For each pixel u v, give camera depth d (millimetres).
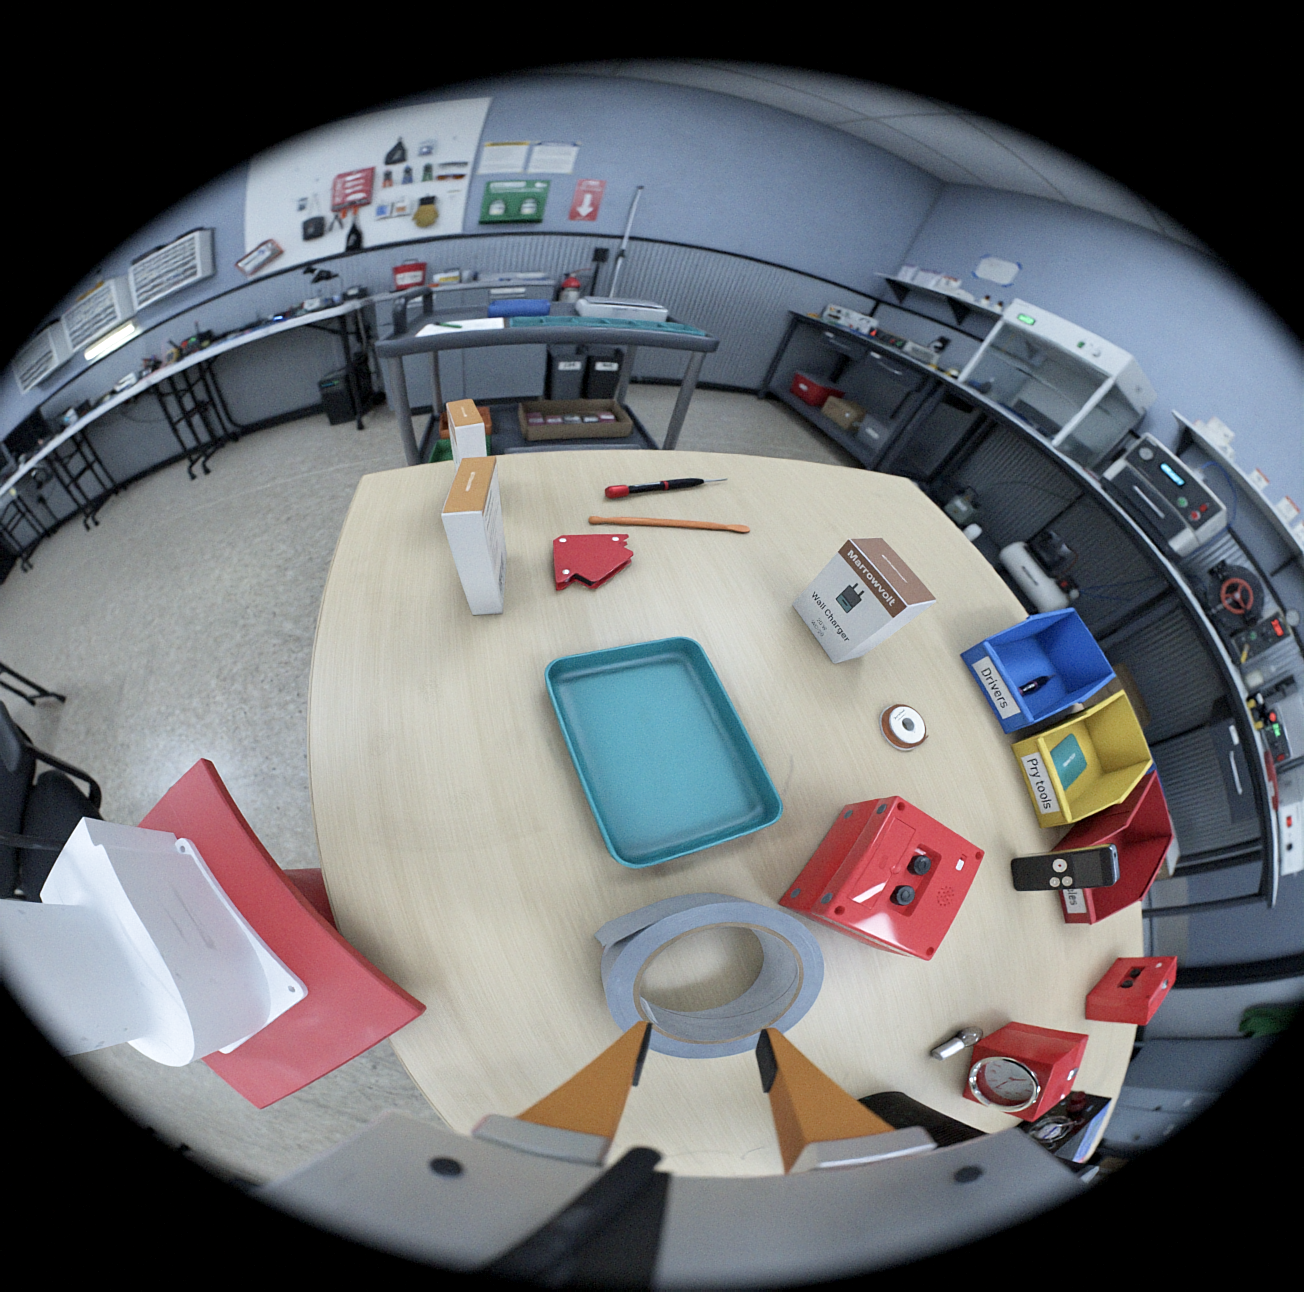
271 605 1006
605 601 308
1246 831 514
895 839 195
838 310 1580
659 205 846
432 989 155
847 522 432
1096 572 1316
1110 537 1181
